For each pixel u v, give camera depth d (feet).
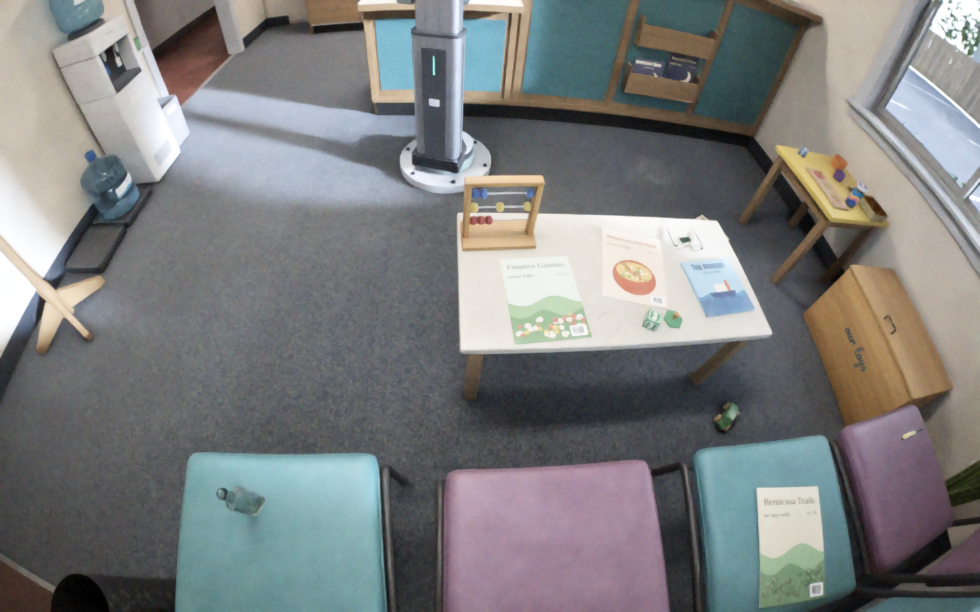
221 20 9.670
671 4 5.721
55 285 4.955
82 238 5.467
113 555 2.855
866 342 3.782
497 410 4.273
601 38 6.399
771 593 1.812
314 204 6.198
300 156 7.004
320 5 10.423
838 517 2.069
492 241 3.855
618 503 2.336
